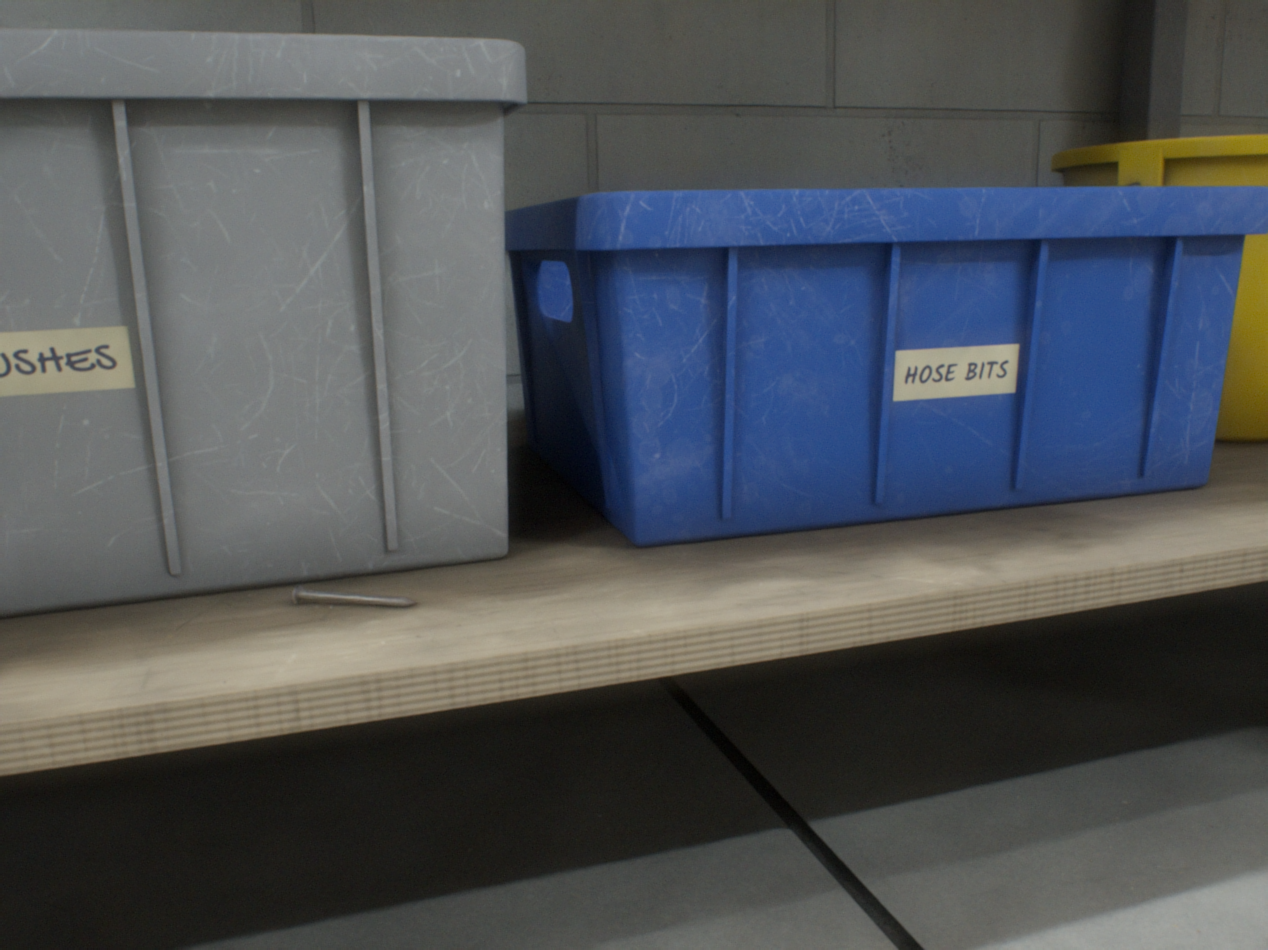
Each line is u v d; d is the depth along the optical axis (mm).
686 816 645
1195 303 547
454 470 466
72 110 388
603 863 599
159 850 621
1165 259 535
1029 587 440
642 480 486
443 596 437
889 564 464
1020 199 494
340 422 446
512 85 430
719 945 525
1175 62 1000
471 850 615
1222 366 562
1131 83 1019
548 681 381
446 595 438
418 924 548
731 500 501
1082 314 530
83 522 422
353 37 406
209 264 415
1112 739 726
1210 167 662
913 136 999
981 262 507
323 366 438
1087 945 516
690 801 663
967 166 1022
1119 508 546
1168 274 534
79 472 417
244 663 371
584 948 526
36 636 402
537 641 385
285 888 581
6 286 394
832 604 415
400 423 454
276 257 423
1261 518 519
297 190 420
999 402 529
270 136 412
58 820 656
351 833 635
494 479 473
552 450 657
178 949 531
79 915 560
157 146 400
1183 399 560
